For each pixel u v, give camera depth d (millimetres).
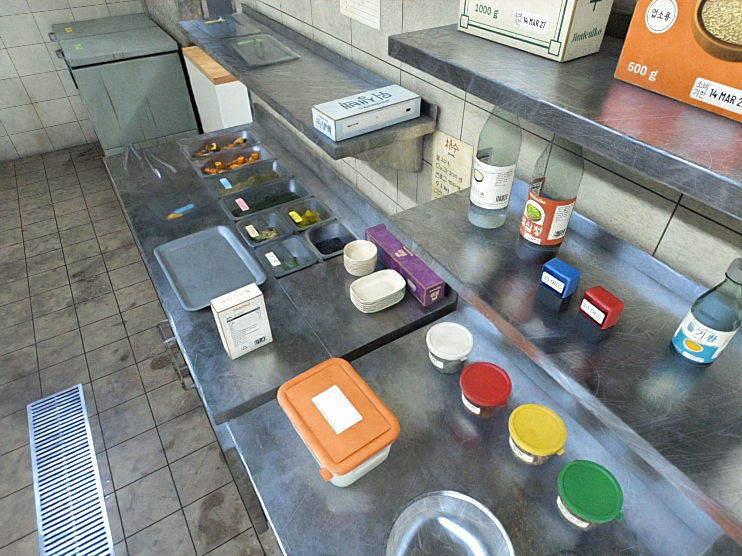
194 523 1728
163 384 2190
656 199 761
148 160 1976
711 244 713
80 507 1786
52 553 1658
